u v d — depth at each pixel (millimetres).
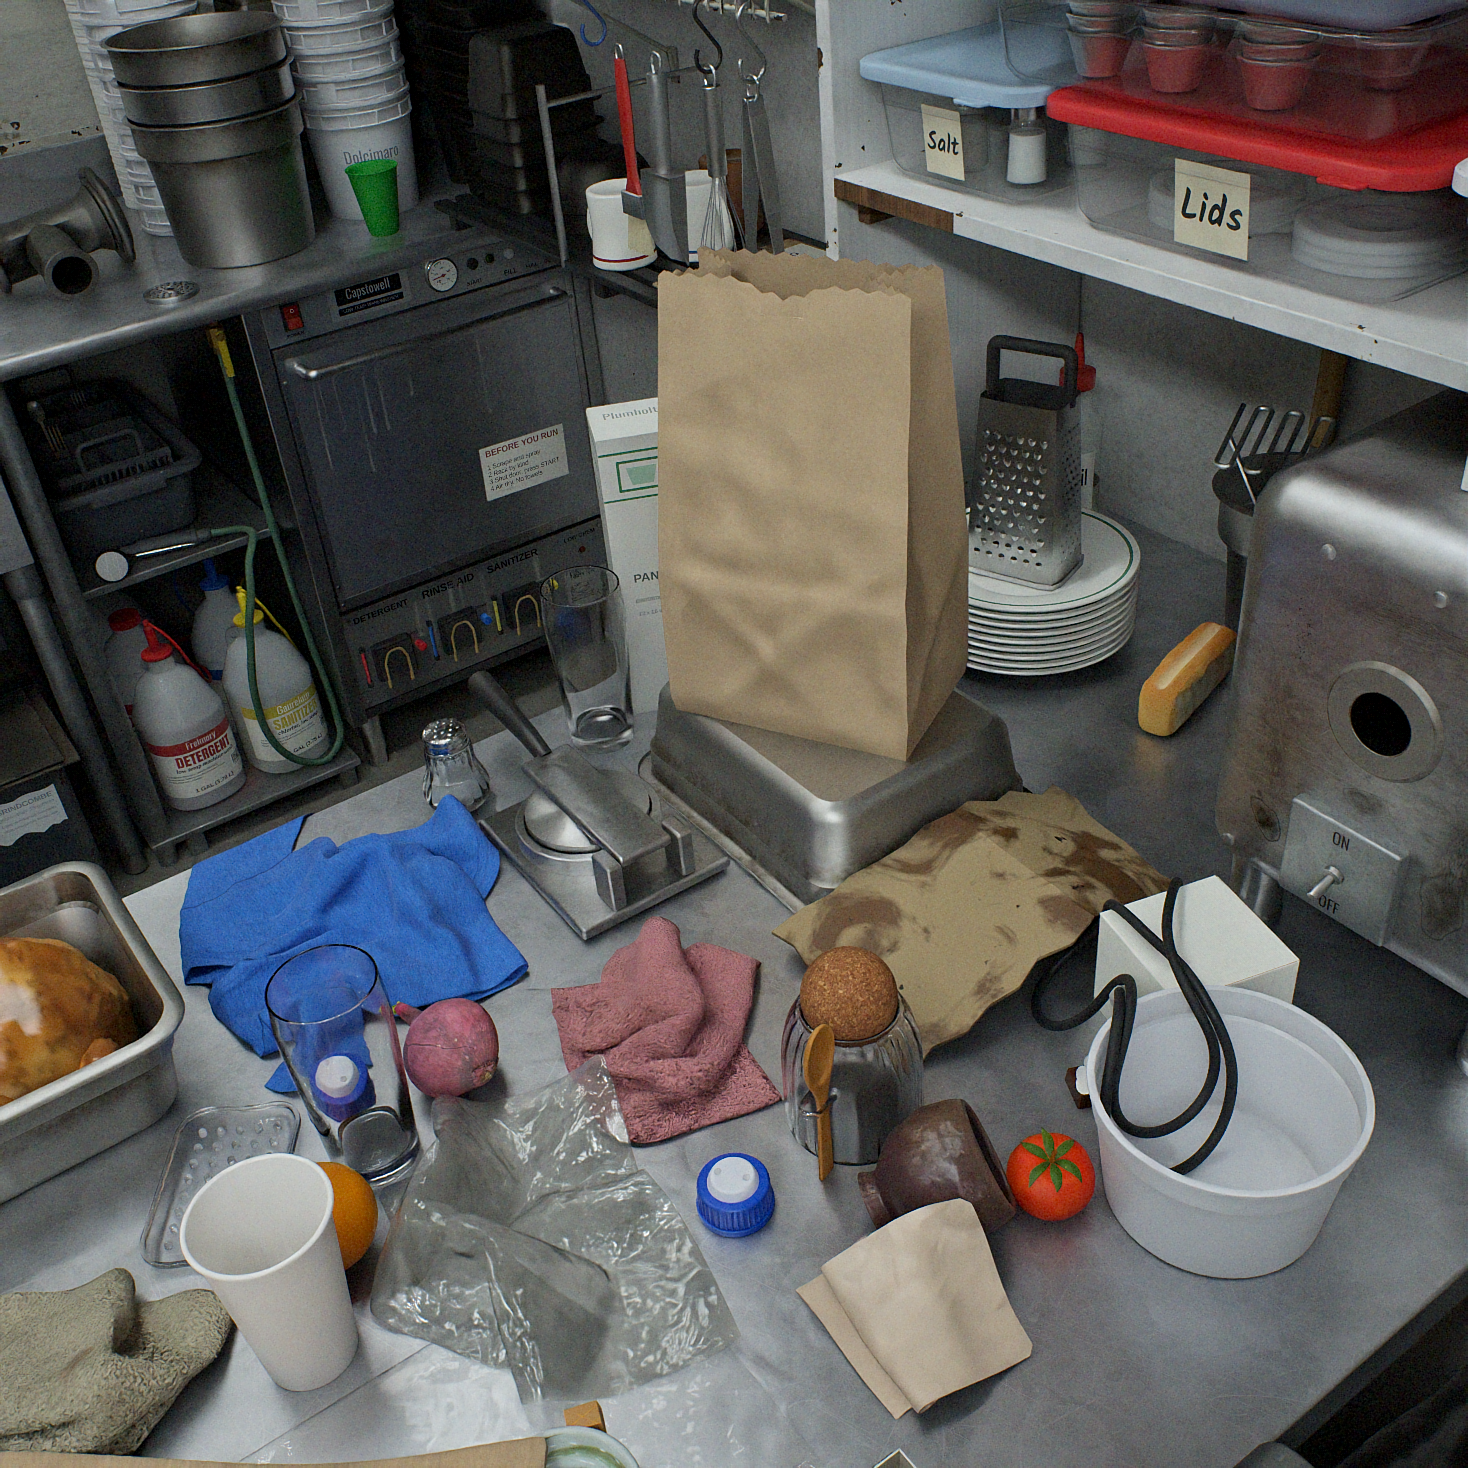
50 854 2487
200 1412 958
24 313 2314
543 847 1362
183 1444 941
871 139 1463
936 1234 961
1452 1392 1011
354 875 1321
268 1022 1185
